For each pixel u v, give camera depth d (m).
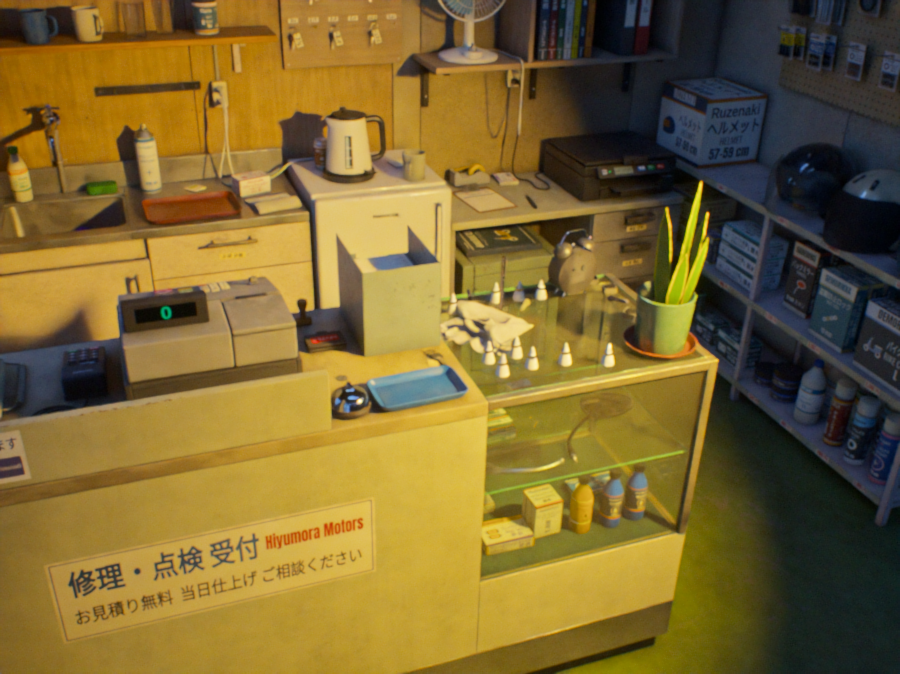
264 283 1.958
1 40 2.813
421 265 1.927
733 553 2.778
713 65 3.804
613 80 3.677
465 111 3.522
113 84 3.049
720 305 4.022
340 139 3.063
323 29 3.182
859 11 2.976
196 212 2.985
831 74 3.174
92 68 3.004
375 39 3.235
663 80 3.756
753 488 3.059
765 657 2.425
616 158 3.404
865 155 3.114
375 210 3.049
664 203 3.490
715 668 2.390
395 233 3.113
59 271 2.828
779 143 3.507
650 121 3.825
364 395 1.779
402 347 2.004
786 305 3.287
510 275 3.421
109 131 3.113
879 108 2.999
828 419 3.099
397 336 1.987
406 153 3.163
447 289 3.289
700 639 2.476
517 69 3.452
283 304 1.814
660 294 1.960
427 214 3.121
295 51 3.184
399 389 1.859
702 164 3.547
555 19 3.210
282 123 3.303
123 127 3.122
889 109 2.961
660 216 3.514
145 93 3.088
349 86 3.324
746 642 2.469
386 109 3.411
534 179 3.653
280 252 3.049
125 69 3.040
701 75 3.806
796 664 2.406
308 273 3.119
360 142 3.084
